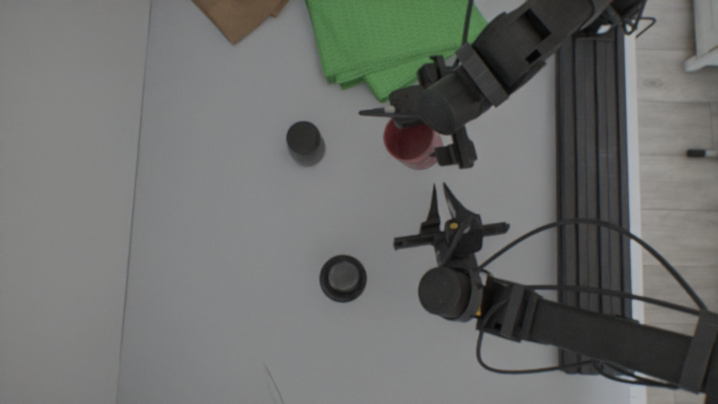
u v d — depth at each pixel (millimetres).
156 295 942
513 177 969
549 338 602
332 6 960
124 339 932
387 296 942
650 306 1696
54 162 705
